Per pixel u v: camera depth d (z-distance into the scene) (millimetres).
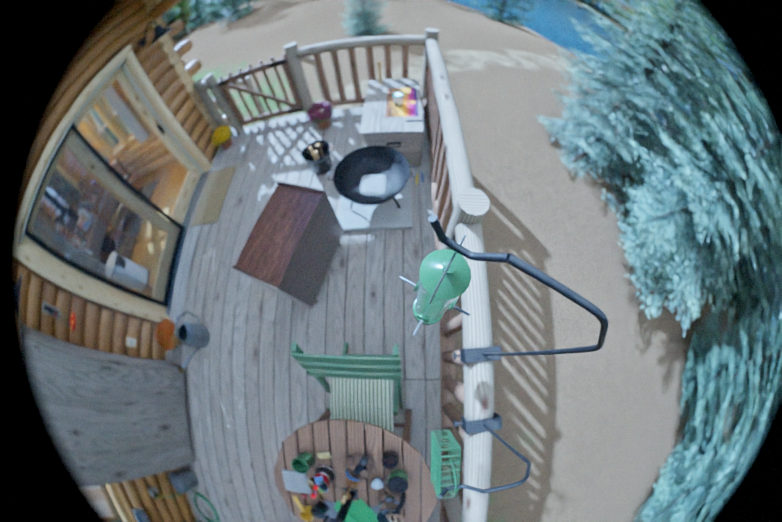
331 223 1579
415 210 2090
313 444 905
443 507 1172
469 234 971
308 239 1345
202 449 1352
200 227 2069
